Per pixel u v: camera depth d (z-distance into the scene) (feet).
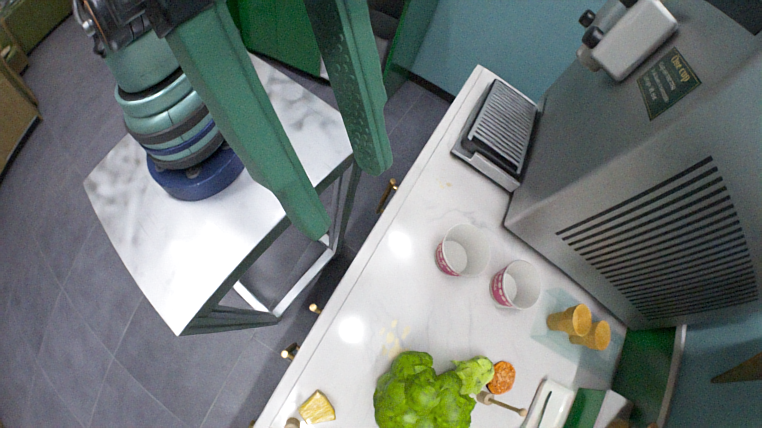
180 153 0.905
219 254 1.130
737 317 0.662
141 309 3.243
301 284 3.536
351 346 1.186
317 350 1.150
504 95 1.642
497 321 1.366
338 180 1.884
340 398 1.106
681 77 0.415
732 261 0.527
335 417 1.026
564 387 1.275
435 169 1.549
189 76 0.181
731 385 0.513
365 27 0.260
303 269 4.040
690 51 0.361
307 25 3.708
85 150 3.554
